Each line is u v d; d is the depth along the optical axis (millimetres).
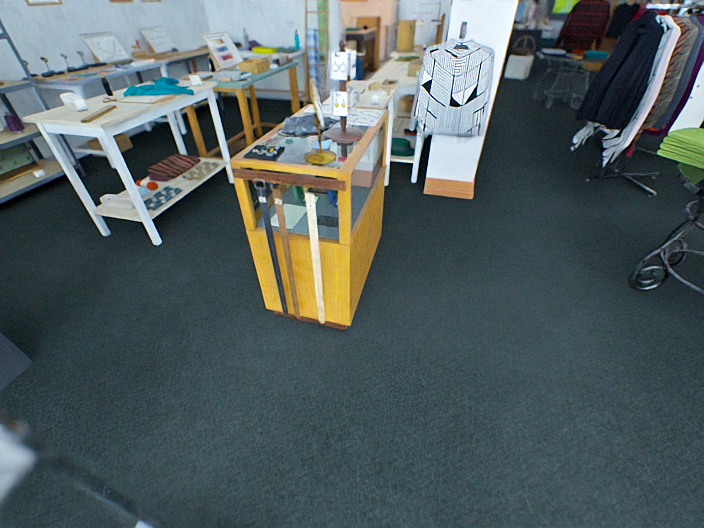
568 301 1980
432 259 2301
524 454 1319
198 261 2292
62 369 1627
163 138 4298
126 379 1585
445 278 2146
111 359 1673
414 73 2855
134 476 1261
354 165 1256
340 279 1546
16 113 3120
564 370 1615
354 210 1624
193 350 1715
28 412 1456
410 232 2563
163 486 1236
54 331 1814
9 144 2743
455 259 2300
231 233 2562
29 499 1200
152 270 2218
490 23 2186
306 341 1759
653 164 3592
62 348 1725
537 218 2719
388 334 1793
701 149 1699
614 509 1173
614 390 1531
